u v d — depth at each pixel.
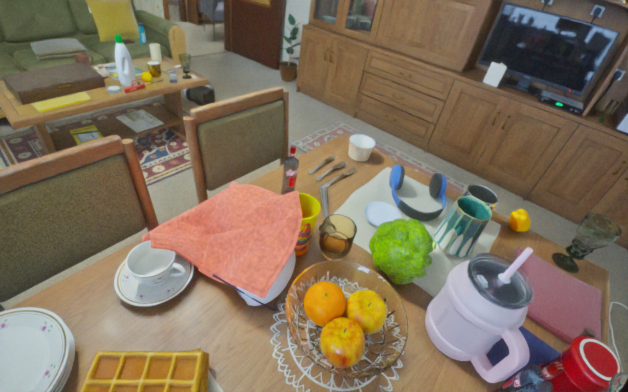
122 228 0.714
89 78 1.694
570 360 0.467
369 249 0.732
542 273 0.726
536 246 0.818
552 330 0.609
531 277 0.711
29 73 1.644
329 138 2.696
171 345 0.505
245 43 4.085
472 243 0.715
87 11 2.678
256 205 0.661
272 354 0.516
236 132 0.892
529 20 2.047
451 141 2.522
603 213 2.018
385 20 2.553
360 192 0.904
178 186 1.953
